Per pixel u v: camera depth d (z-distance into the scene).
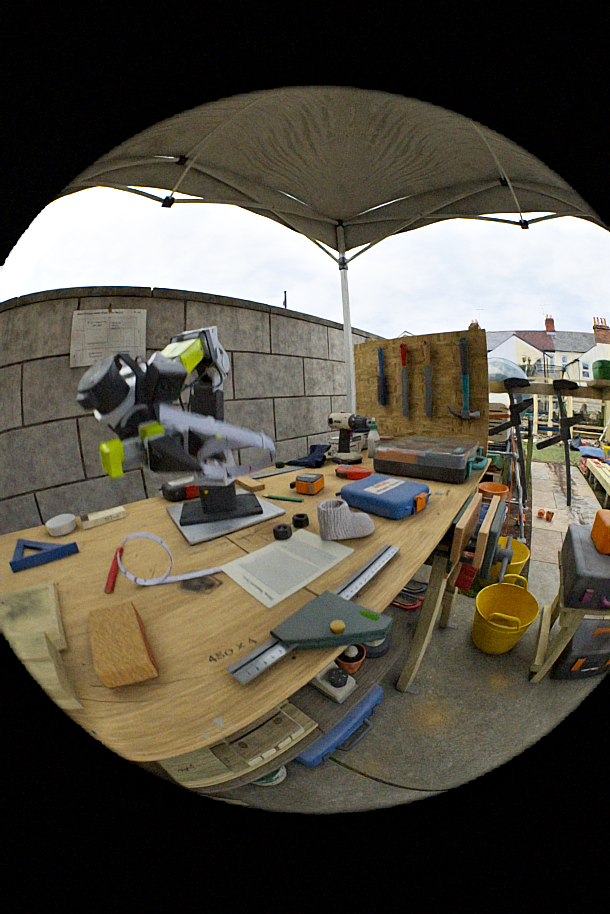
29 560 0.263
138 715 0.110
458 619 1.094
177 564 0.372
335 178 0.875
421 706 0.652
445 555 0.530
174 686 0.160
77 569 0.307
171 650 0.205
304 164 0.753
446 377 1.008
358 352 1.274
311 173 0.821
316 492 0.687
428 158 0.621
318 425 1.592
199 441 0.271
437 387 1.043
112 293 0.689
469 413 0.945
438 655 0.899
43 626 0.143
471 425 0.972
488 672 0.720
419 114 0.324
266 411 1.305
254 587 0.327
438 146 0.517
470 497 0.600
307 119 0.460
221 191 0.708
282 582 0.339
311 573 0.358
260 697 0.165
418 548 0.402
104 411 0.255
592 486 2.354
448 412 1.030
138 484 0.877
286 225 0.990
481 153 0.443
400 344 1.070
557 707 0.313
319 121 0.482
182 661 0.193
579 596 0.483
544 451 4.506
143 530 0.480
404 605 0.893
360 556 0.397
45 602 0.184
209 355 0.473
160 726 0.108
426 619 0.724
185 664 0.190
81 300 0.608
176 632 0.233
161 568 0.356
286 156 0.682
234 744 0.317
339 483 0.771
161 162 0.465
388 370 1.184
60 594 0.234
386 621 0.236
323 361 1.574
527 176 0.426
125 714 0.104
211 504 0.533
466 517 0.491
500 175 0.536
